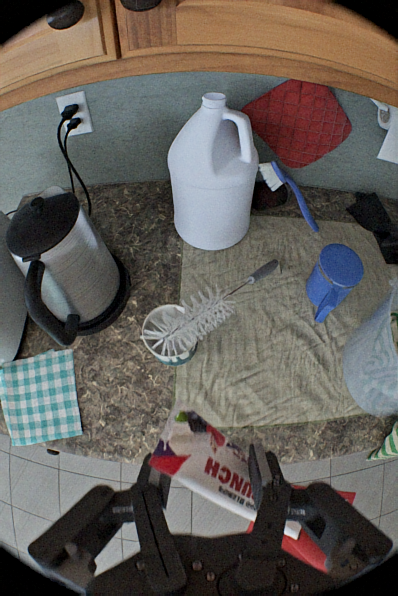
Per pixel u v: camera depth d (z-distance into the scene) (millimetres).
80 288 423
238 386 473
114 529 97
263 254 593
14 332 468
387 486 1049
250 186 476
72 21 115
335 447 416
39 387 462
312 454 414
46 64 163
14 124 490
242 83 459
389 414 434
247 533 82
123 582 54
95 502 95
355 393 457
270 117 512
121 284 537
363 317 525
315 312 533
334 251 472
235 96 489
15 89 191
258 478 118
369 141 540
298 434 432
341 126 504
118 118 532
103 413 451
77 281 409
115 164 651
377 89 193
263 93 477
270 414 450
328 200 673
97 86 450
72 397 458
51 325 361
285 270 575
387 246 586
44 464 1143
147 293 554
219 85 467
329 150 555
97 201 673
